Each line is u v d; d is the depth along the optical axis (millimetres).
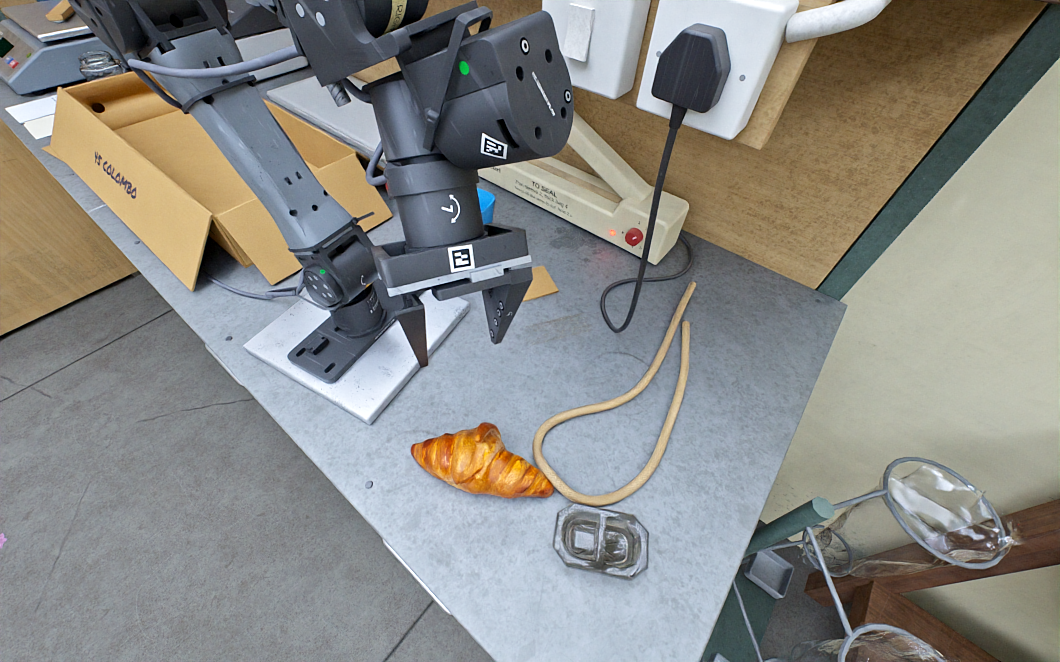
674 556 413
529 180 741
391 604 1084
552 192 722
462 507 436
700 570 406
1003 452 693
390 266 257
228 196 762
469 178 270
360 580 1116
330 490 1261
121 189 698
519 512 434
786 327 608
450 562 403
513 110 198
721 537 425
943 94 449
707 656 1029
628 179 642
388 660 1012
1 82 1041
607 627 374
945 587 944
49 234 1514
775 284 665
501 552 410
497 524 426
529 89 205
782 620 1089
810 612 1102
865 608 894
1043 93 449
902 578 863
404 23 235
